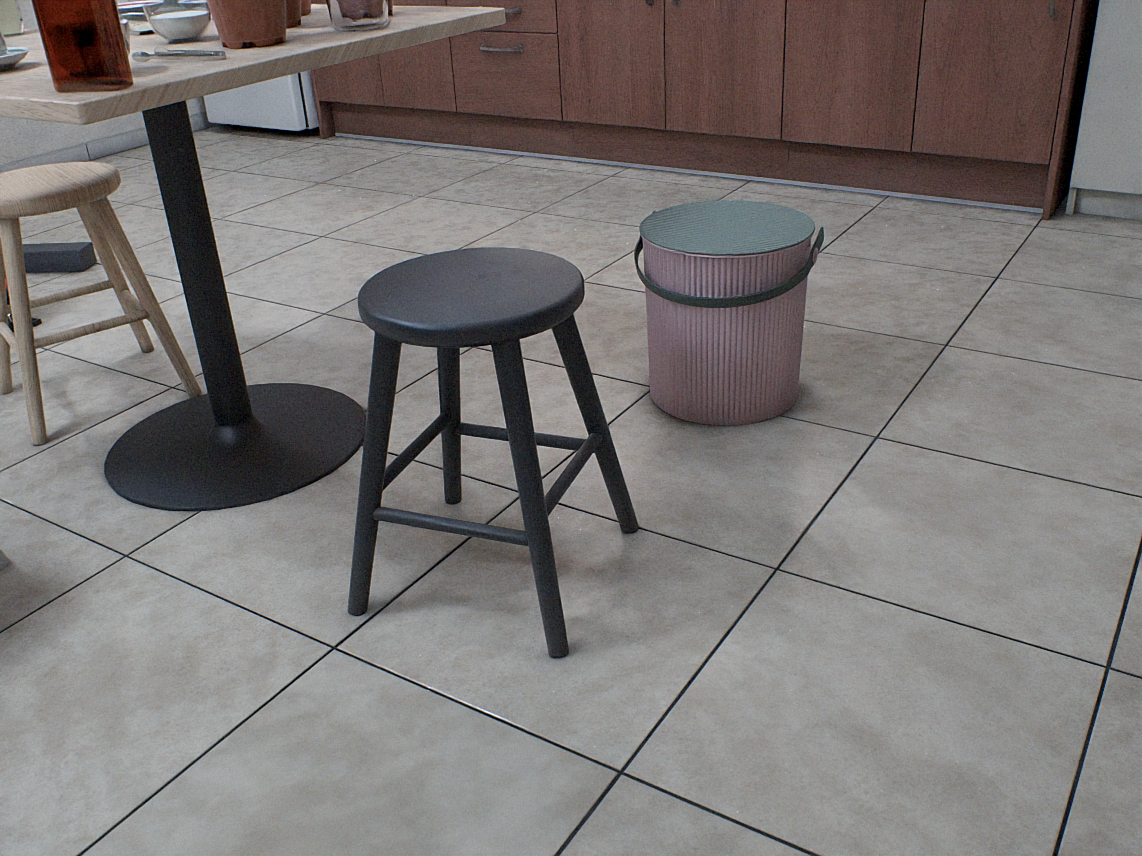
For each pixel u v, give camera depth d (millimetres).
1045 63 2725
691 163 3478
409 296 1325
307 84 4181
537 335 2340
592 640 1411
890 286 2502
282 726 1293
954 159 3018
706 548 1590
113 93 1172
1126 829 1093
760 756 1213
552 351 2259
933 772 1178
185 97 1244
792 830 1117
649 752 1227
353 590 1465
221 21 1424
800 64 3075
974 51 2806
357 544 1438
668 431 1917
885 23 2898
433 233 3042
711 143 3408
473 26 1658
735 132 3277
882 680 1314
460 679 1355
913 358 2142
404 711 1307
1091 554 1524
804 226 1862
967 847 1085
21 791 1215
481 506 1722
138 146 4286
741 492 1721
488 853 1110
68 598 1549
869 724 1249
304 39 1492
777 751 1218
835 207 3082
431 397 2089
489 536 1363
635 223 3033
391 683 1354
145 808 1185
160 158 1676
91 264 2932
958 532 1591
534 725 1275
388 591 1529
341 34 1519
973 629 1391
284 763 1238
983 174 2993
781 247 1768
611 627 1433
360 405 2073
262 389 2135
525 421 1294
